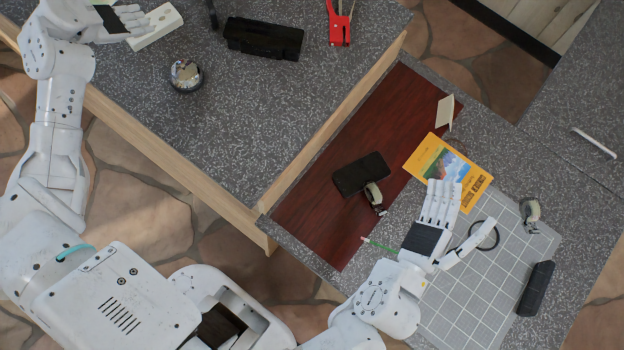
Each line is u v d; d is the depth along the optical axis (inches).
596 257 50.10
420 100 54.33
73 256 21.95
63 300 16.69
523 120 54.55
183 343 21.17
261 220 48.68
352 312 33.68
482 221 49.76
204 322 45.62
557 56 89.59
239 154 44.05
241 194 42.88
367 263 48.11
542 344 46.91
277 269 76.78
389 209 50.05
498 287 48.23
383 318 30.64
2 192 77.35
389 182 50.96
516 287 48.37
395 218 49.80
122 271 18.18
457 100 54.72
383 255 48.49
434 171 51.57
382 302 31.08
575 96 56.06
